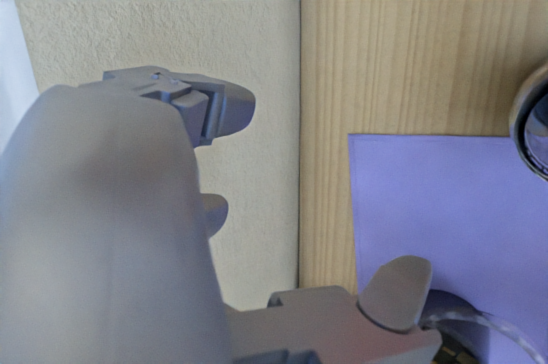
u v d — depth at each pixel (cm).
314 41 39.3
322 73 40.0
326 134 42.3
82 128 6.9
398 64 35.6
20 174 5.7
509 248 35.8
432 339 8.9
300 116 43.3
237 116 16.5
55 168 5.9
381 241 43.0
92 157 6.4
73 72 21.2
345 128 40.8
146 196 6.2
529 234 34.4
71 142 6.5
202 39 28.8
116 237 5.5
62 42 20.4
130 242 5.6
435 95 34.8
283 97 39.9
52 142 6.4
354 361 7.6
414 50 34.5
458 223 37.6
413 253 41.4
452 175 36.3
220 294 6.5
